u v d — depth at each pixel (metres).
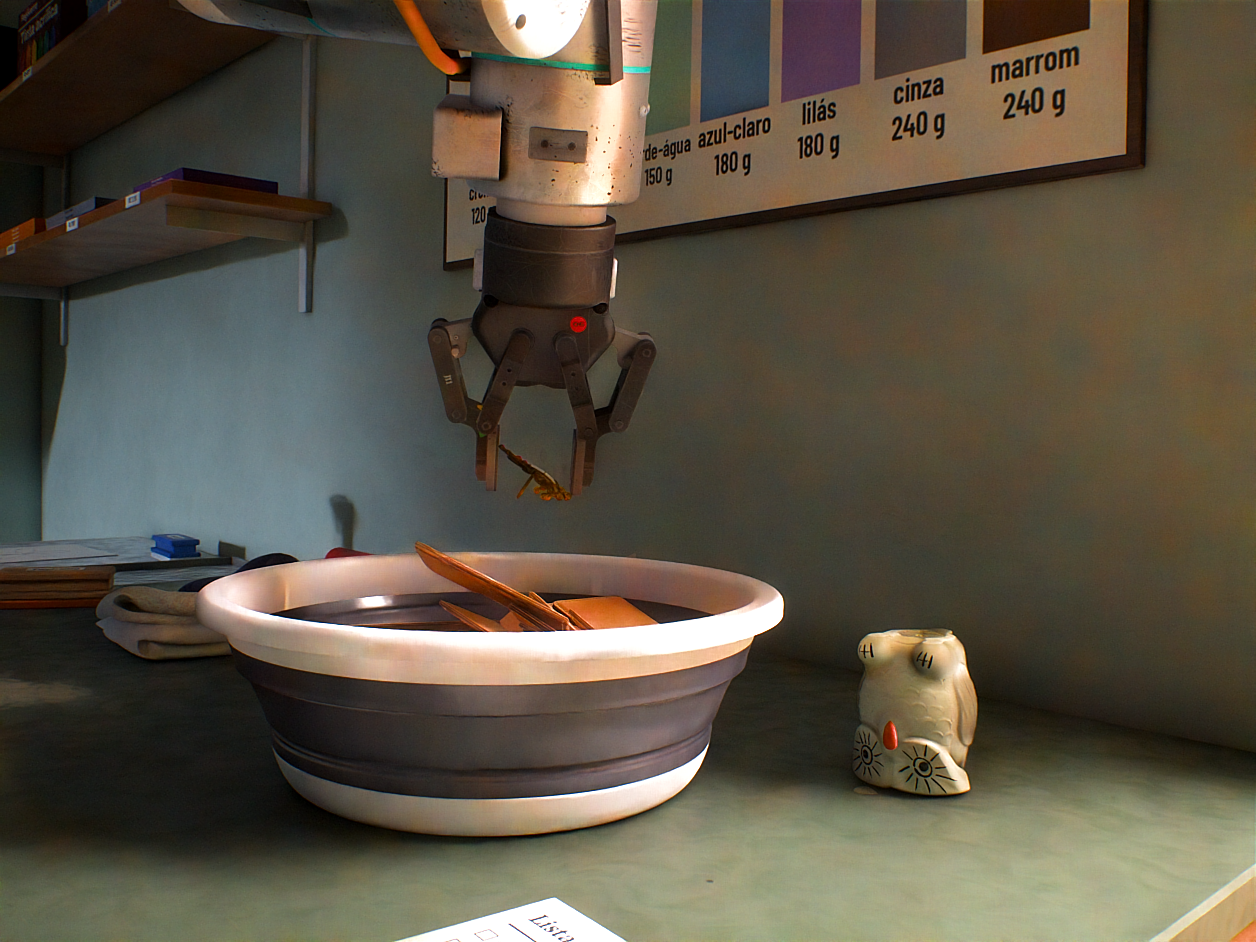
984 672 0.932
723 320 1.143
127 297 2.432
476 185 0.616
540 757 0.563
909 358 0.982
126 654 1.000
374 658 0.524
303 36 1.773
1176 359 0.814
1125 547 0.843
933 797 0.657
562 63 0.573
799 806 0.639
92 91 2.171
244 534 1.995
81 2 2.081
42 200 2.906
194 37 1.855
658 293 1.212
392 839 0.575
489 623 0.641
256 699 0.854
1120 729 0.812
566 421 1.329
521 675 0.540
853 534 1.028
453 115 0.580
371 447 1.662
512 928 0.472
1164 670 0.822
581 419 0.686
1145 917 0.494
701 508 1.169
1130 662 0.841
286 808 0.617
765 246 1.101
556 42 0.524
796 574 1.078
